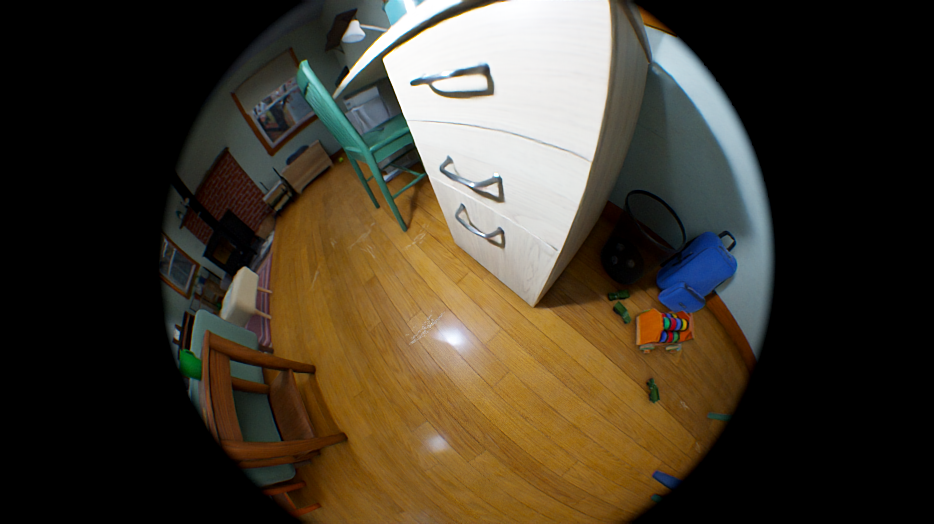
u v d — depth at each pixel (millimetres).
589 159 141
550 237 281
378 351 616
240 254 1191
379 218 1020
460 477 332
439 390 515
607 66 59
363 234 978
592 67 68
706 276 262
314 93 295
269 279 1040
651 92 206
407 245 858
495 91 154
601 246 661
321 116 491
